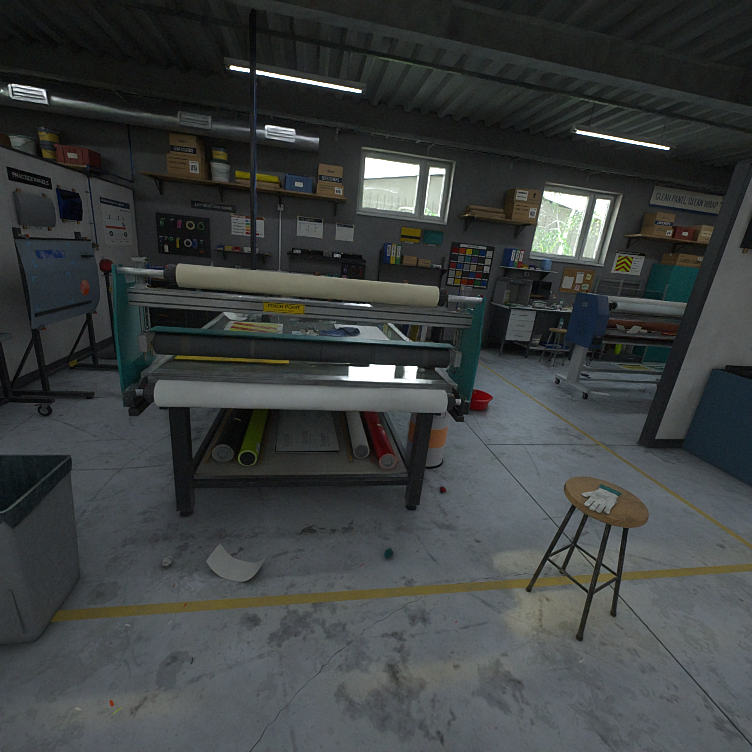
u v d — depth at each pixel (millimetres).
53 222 3880
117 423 3094
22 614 1375
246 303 1820
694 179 7023
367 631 1603
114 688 1314
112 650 1431
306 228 6191
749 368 3487
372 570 1915
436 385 2044
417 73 4787
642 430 3718
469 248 6732
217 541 1997
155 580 1736
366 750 1219
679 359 3382
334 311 1902
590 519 2496
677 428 3653
